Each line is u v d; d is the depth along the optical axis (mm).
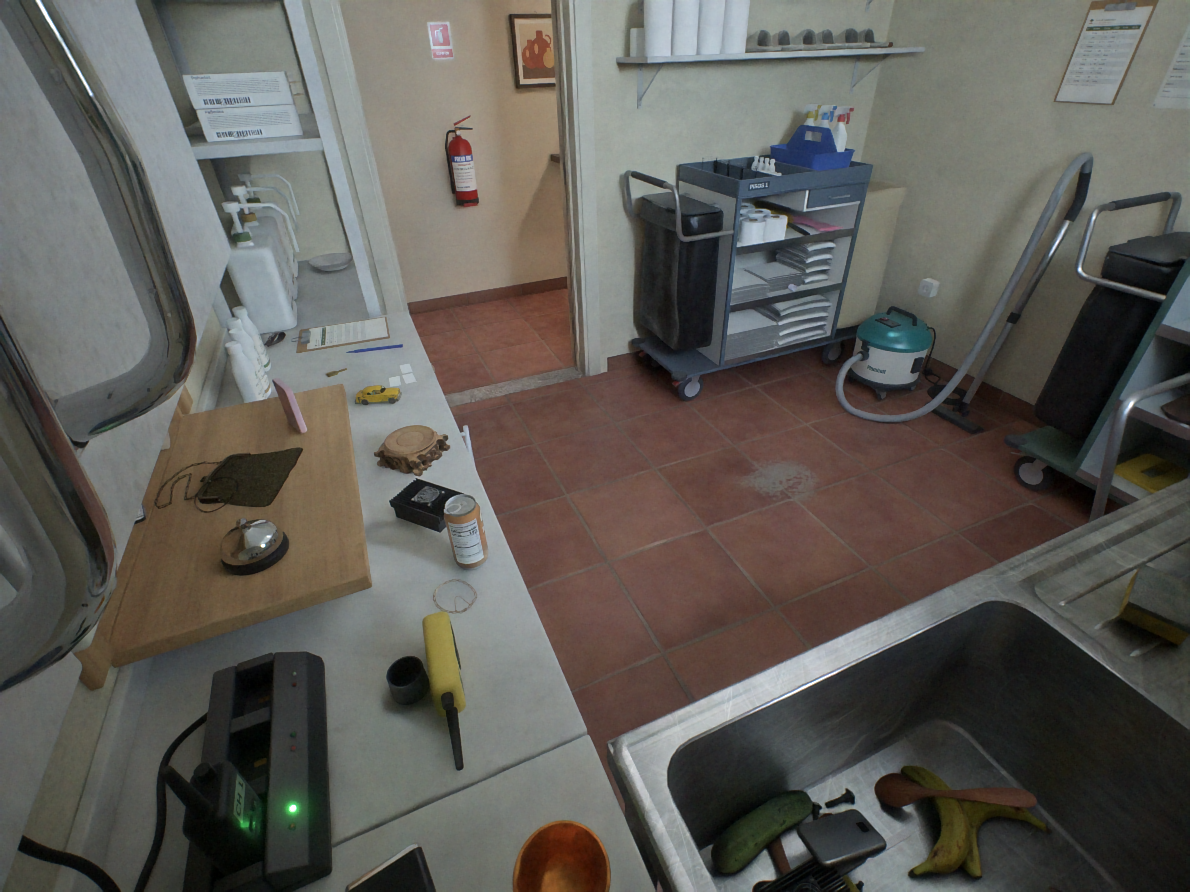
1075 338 2041
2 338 69
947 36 2671
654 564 2067
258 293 1669
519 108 3733
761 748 730
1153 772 684
